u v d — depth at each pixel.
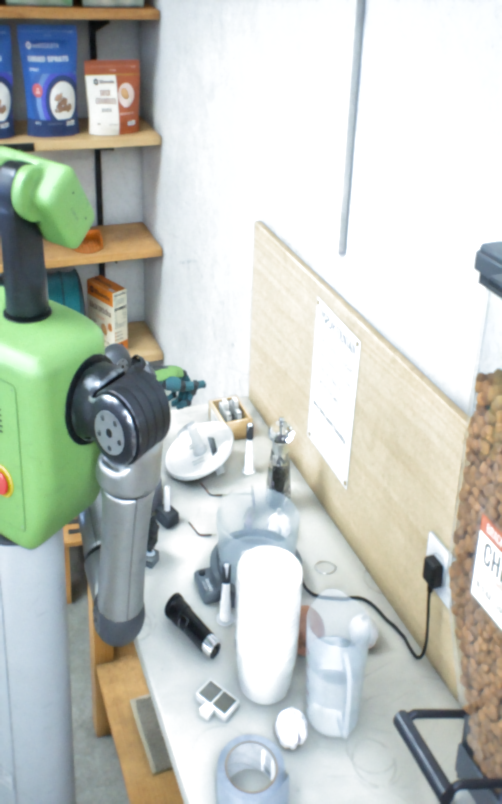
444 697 1.550
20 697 1.561
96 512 1.607
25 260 1.364
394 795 1.381
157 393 1.335
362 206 1.729
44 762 1.629
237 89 2.312
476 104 1.356
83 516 1.611
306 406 2.039
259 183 2.233
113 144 2.987
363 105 1.685
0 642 1.525
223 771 1.342
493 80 1.313
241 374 2.519
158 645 1.618
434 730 1.489
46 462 1.336
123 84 2.994
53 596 1.525
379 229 1.674
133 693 2.344
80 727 2.547
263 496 2.022
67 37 2.897
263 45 2.117
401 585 1.695
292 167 2.028
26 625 1.508
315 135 1.896
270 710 1.505
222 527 1.919
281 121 2.061
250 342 2.355
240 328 2.486
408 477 1.624
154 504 1.944
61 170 1.314
